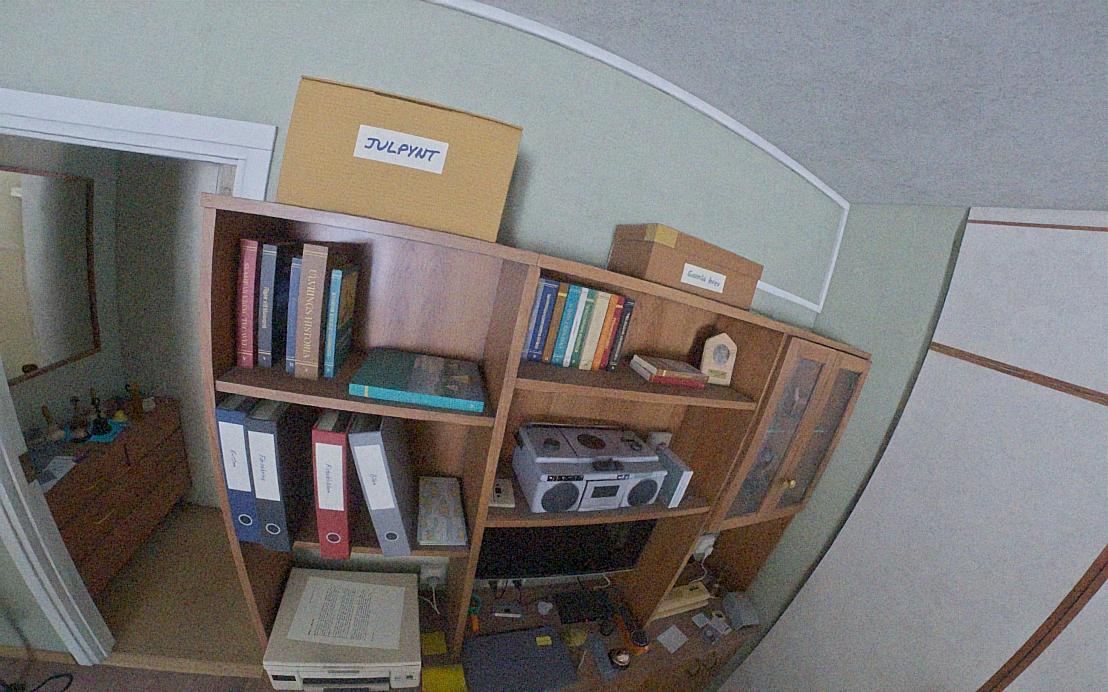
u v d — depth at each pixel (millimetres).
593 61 756
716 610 1247
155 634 957
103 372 1199
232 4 476
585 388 699
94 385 1147
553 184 830
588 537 1065
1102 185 400
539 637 1002
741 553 1354
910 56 409
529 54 710
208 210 402
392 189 495
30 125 392
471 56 676
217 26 481
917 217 905
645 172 888
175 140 525
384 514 621
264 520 540
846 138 750
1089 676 349
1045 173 467
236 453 504
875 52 440
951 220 801
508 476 911
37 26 343
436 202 523
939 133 548
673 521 1098
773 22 480
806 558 1113
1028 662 445
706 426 1049
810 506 1158
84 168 919
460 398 650
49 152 760
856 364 977
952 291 788
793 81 624
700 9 513
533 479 791
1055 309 541
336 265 604
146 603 1044
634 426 1100
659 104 838
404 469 771
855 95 575
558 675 880
